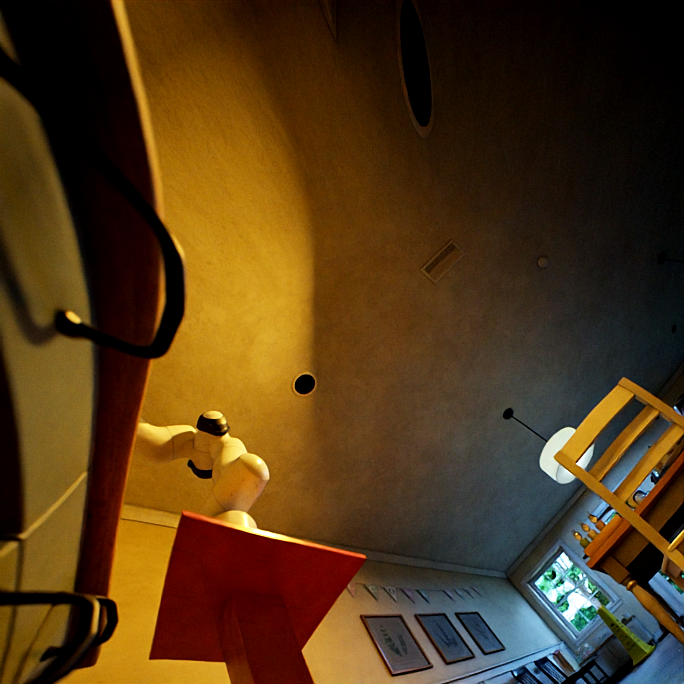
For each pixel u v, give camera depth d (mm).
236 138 964
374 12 1010
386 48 1041
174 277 199
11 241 163
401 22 1039
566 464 1091
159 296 245
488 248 1755
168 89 902
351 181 1127
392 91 1077
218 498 604
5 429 174
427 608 3354
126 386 267
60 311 191
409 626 2908
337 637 2217
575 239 1959
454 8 1095
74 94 202
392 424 2500
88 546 337
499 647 3664
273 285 1245
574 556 5245
